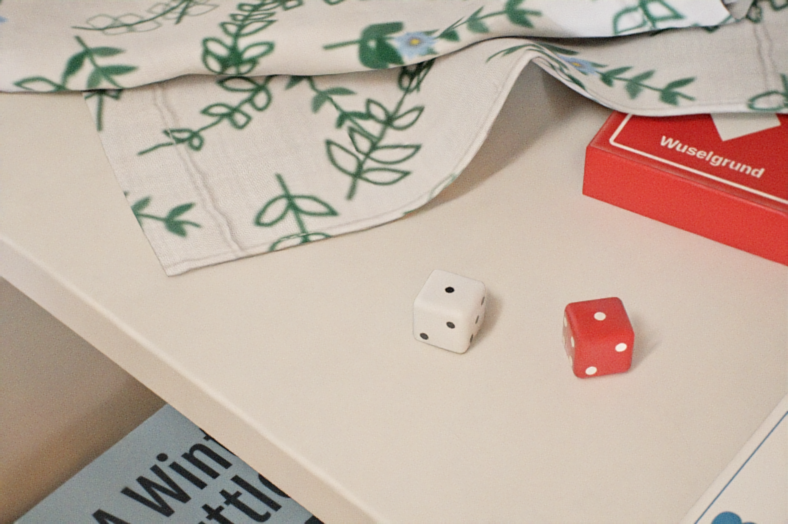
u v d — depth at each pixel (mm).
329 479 518
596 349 533
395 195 590
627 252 577
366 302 563
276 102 620
